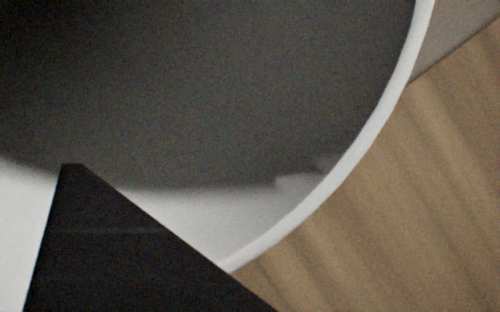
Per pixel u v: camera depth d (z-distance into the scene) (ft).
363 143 0.434
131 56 0.594
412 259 1.562
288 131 0.467
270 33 0.512
